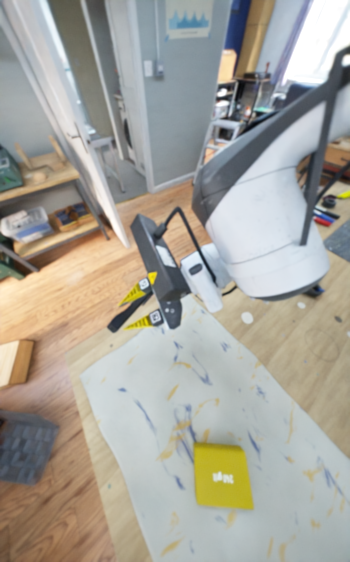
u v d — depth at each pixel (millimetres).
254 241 134
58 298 1411
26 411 970
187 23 1353
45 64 774
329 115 86
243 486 251
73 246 1785
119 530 245
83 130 851
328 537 237
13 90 1096
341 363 365
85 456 856
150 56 1365
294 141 103
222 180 126
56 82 775
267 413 318
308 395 333
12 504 770
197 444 287
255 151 112
